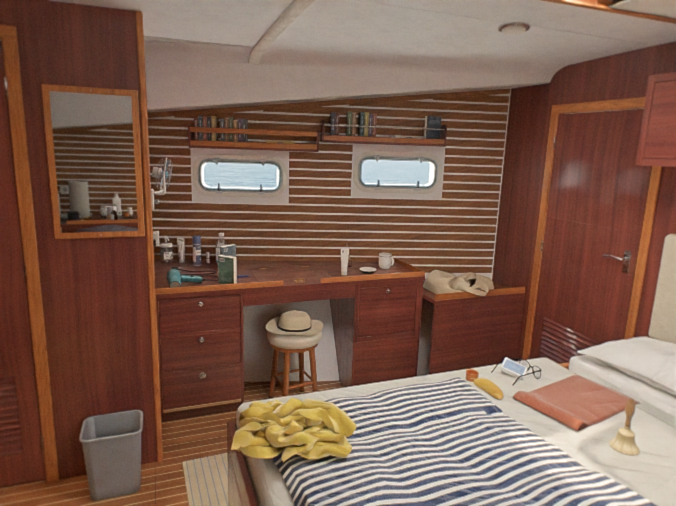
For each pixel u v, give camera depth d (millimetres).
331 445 1296
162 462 2342
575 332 2819
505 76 2857
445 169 3294
